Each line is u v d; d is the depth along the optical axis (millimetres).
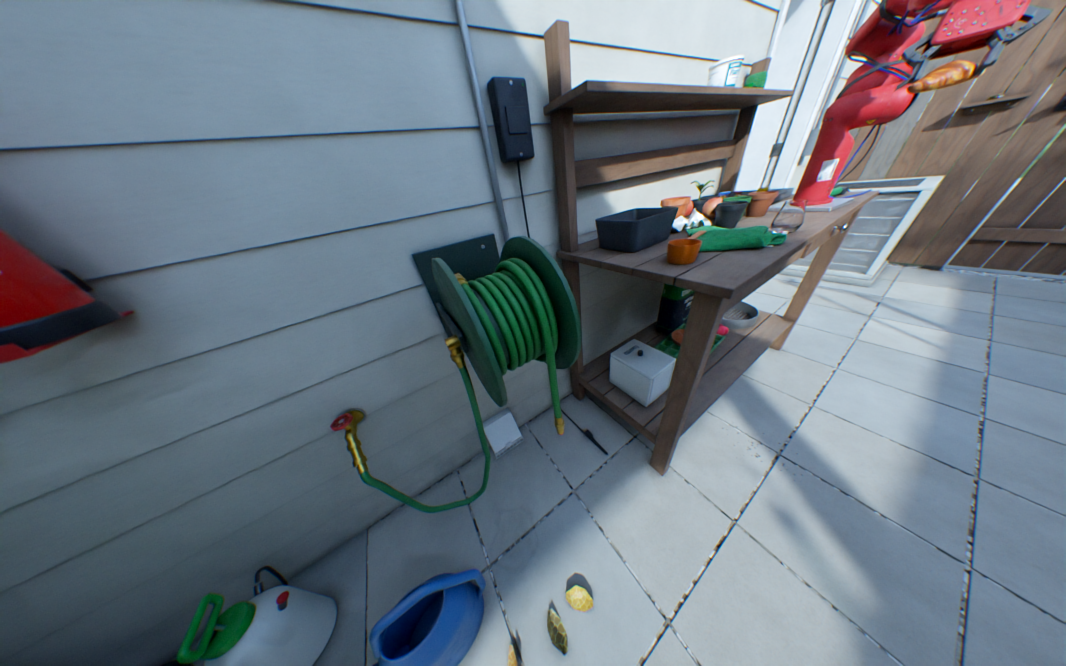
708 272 538
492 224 739
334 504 826
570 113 654
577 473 1006
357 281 606
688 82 942
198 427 549
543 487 979
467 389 629
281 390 609
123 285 422
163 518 585
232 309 505
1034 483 772
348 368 674
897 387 1120
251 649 558
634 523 837
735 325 1323
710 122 1113
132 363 460
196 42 370
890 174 1908
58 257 377
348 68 462
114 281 416
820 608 629
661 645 617
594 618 671
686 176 1174
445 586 566
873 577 660
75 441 461
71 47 324
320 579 834
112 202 385
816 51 1526
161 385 494
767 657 581
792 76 1620
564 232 839
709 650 601
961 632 573
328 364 644
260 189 462
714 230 733
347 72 463
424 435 924
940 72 498
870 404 1070
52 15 311
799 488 851
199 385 525
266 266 509
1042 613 576
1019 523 704
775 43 1107
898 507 772
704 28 880
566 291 470
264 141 444
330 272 570
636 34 746
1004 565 644
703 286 500
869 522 752
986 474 808
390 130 527
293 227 505
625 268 654
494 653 646
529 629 672
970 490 780
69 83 332
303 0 404
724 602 661
